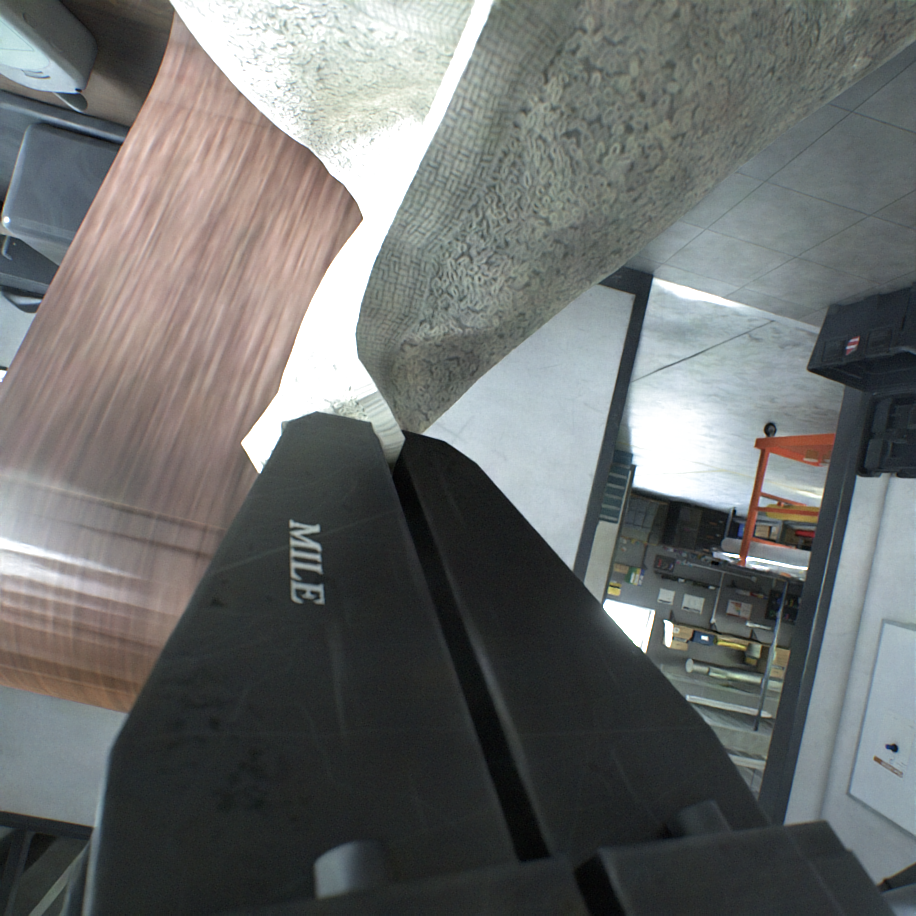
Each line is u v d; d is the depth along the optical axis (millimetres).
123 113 340
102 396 150
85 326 155
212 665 58
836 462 2670
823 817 2536
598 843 62
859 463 2496
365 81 107
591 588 8225
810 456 4313
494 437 2438
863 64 105
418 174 77
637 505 12030
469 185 80
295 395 110
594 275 104
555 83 74
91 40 274
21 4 243
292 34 95
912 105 1369
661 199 95
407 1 79
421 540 92
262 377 156
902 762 2236
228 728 54
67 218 346
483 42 67
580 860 59
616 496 7367
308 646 65
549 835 60
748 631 12699
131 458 146
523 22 67
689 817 63
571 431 2475
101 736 2242
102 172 349
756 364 3285
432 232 84
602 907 52
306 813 52
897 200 1697
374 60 96
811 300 2408
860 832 2351
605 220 93
